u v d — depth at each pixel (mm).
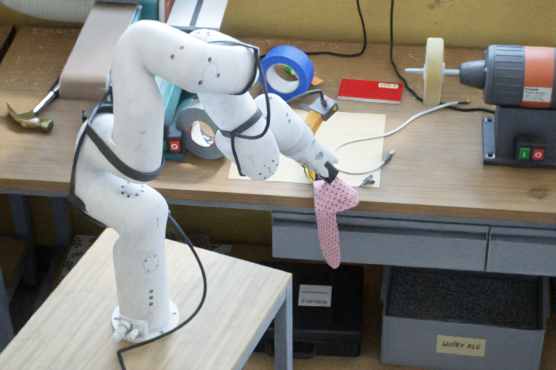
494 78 2777
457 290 3462
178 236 3811
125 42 2149
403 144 2953
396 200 2788
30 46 3311
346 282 3461
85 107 3085
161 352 2376
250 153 2361
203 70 2104
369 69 3209
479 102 3087
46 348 2387
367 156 2914
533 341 3216
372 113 3054
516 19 3248
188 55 2095
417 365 3325
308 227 2897
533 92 2777
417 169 2877
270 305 2475
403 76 3182
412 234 2875
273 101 2433
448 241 2868
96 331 2422
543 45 3284
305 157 2531
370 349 3385
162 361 2358
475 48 3283
